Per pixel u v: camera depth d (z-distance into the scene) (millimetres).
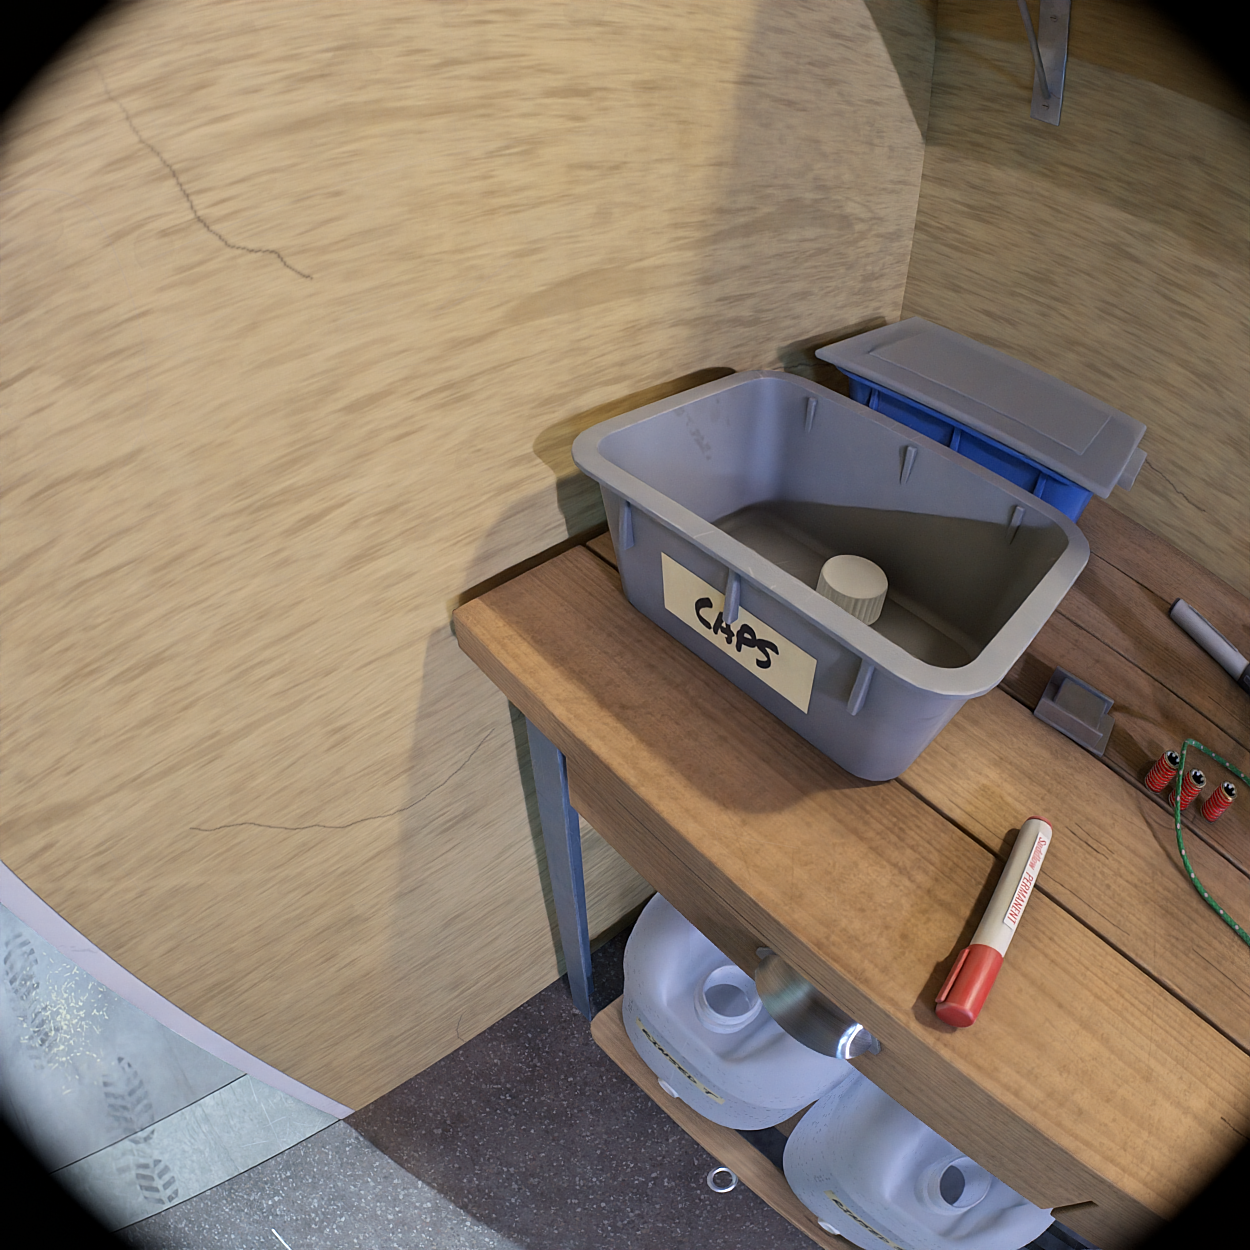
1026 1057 250
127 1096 768
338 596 421
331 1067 724
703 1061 588
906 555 463
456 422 415
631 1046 863
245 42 203
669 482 470
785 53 401
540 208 367
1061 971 280
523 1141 842
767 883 329
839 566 463
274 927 527
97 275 222
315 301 311
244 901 486
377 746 512
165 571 325
